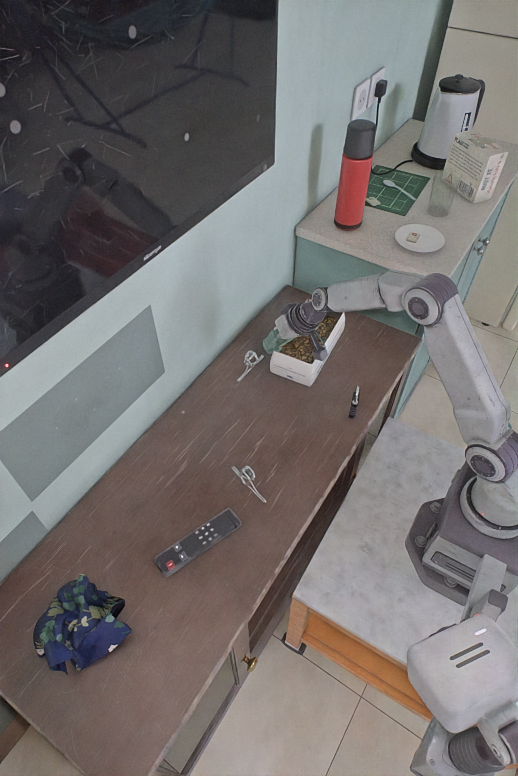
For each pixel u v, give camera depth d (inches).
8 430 31.99
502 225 75.56
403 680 47.05
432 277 31.05
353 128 46.70
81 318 33.26
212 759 50.35
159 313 40.52
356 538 44.98
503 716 16.43
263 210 47.75
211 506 41.39
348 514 46.46
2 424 31.35
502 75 63.48
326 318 53.90
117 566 38.29
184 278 41.41
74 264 26.33
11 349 25.20
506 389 80.48
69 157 23.33
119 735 31.50
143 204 28.78
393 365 51.19
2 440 31.92
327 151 54.09
